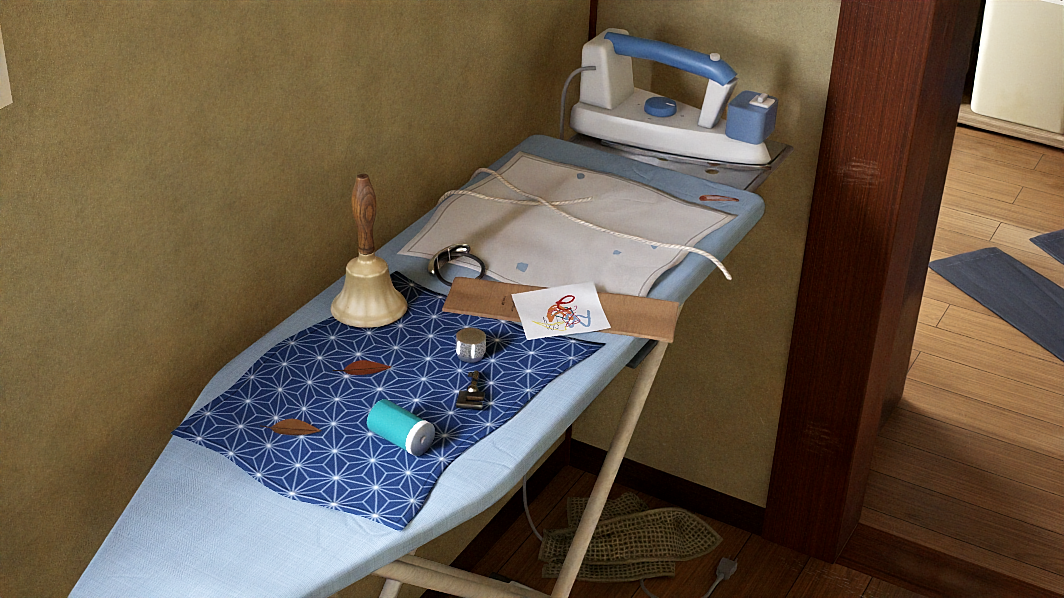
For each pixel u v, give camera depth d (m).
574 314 1.645
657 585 2.431
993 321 3.137
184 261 1.551
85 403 1.477
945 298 3.208
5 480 1.406
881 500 2.631
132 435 1.558
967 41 2.474
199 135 1.513
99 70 1.359
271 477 1.398
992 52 3.818
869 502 2.626
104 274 1.447
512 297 1.670
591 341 1.612
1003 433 2.808
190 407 1.634
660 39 2.207
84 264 1.417
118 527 1.335
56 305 1.399
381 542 1.333
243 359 1.561
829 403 2.342
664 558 2.457
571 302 1.663
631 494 2.559
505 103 2.082
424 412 1.490
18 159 1.302
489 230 1.802
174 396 1.603
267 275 1.692
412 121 1.875
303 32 1.618
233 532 1.335
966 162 3.759
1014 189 3.645
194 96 1.488
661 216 1.846
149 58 1.414
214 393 1.509
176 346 1.581
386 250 1.758
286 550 1.318
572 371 1.563
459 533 2.367
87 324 1.446
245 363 1.555
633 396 1.876
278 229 1.685
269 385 1.521
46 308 1.388
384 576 1.525
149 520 1.344
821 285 2.252
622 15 2.220
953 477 2.692
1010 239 3.435
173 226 1.519
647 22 2.205
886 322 2.286
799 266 2.266
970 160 3.770
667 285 1.713
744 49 2.148
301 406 1.494
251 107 1.576
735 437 2.474
